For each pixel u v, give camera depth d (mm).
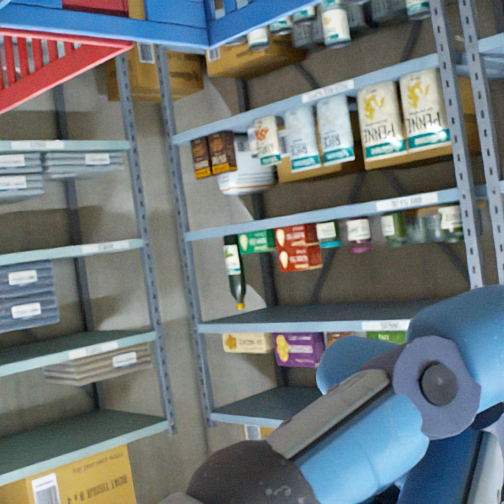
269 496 81
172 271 3358
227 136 2497
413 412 91
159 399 3228
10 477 2158
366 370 97
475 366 96
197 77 3042
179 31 800
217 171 2525
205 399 2665
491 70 2030
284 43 2615
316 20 2231
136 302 3193
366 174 2605
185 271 2674
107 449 2423
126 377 3113
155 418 2674
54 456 2295
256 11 772
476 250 1834
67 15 697
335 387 96
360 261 2663
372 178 2588
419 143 1971
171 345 3310
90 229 3057
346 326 2166
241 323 2496
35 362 2265
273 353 2973
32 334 2794
